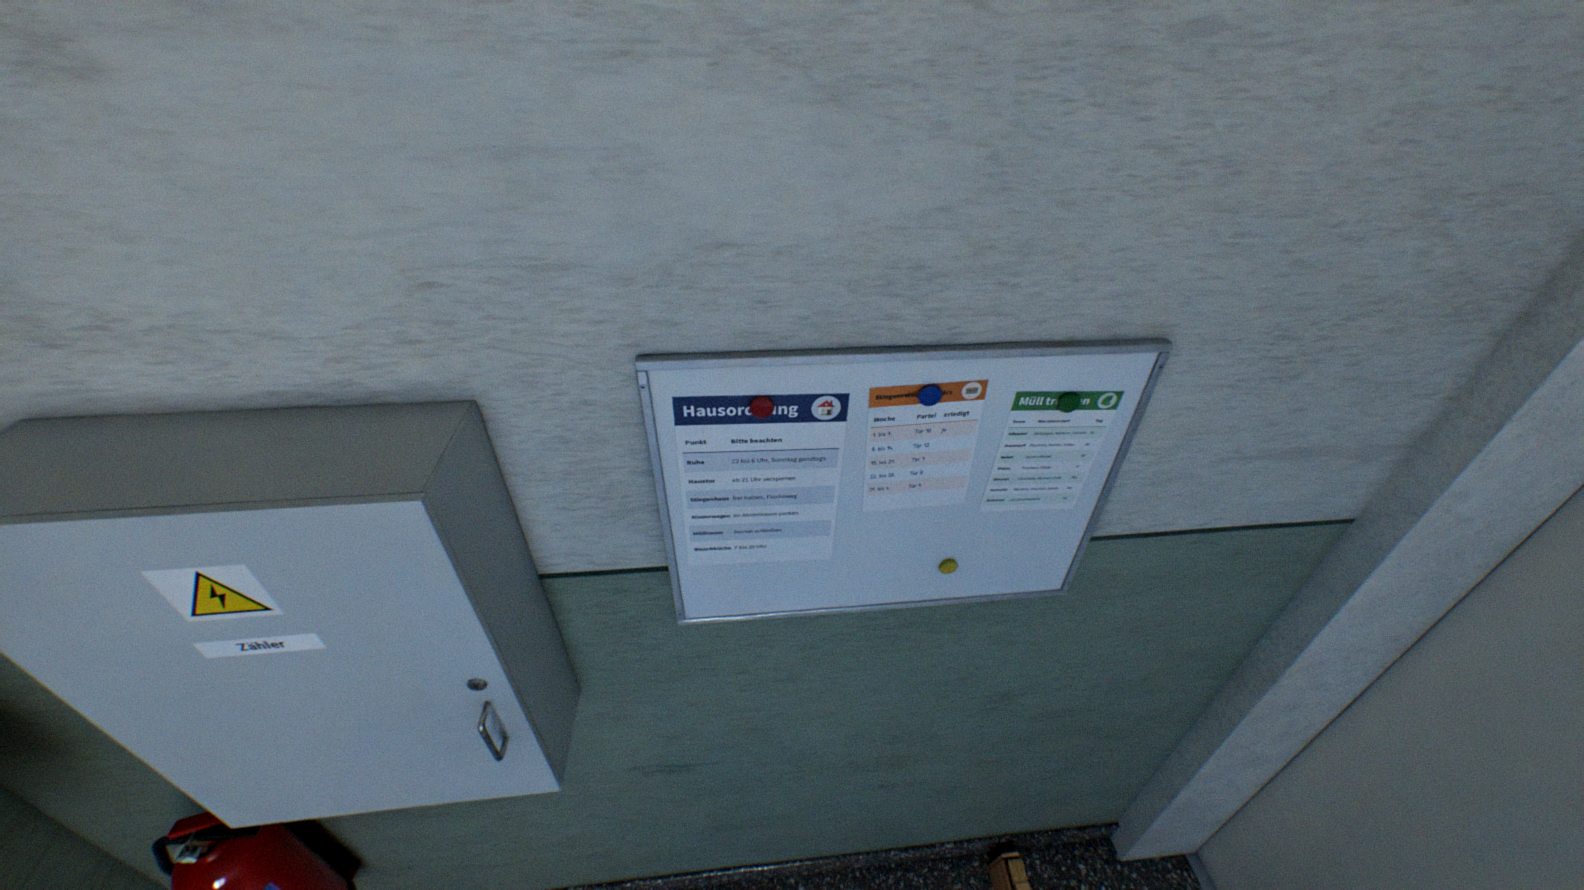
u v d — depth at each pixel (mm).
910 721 1267
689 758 1262
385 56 507
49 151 524
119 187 545
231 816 881
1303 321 766
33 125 512
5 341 614
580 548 869
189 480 594
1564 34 595
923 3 524
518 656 800
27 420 662
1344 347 798
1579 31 595
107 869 1227
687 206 605
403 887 1486
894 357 715
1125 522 962
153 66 496
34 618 615
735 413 743
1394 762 1202
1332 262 720
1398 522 954
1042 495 885
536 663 864
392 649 703
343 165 551
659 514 846
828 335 708
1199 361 787
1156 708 1353
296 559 606
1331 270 726
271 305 619
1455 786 1101
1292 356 798
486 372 689
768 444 776
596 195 590
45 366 633
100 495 576
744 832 1513
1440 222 703
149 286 597
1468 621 1067
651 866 1578
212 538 579
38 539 559
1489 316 793
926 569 957
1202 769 1409
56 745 1008
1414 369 834
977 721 1299
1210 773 1428
